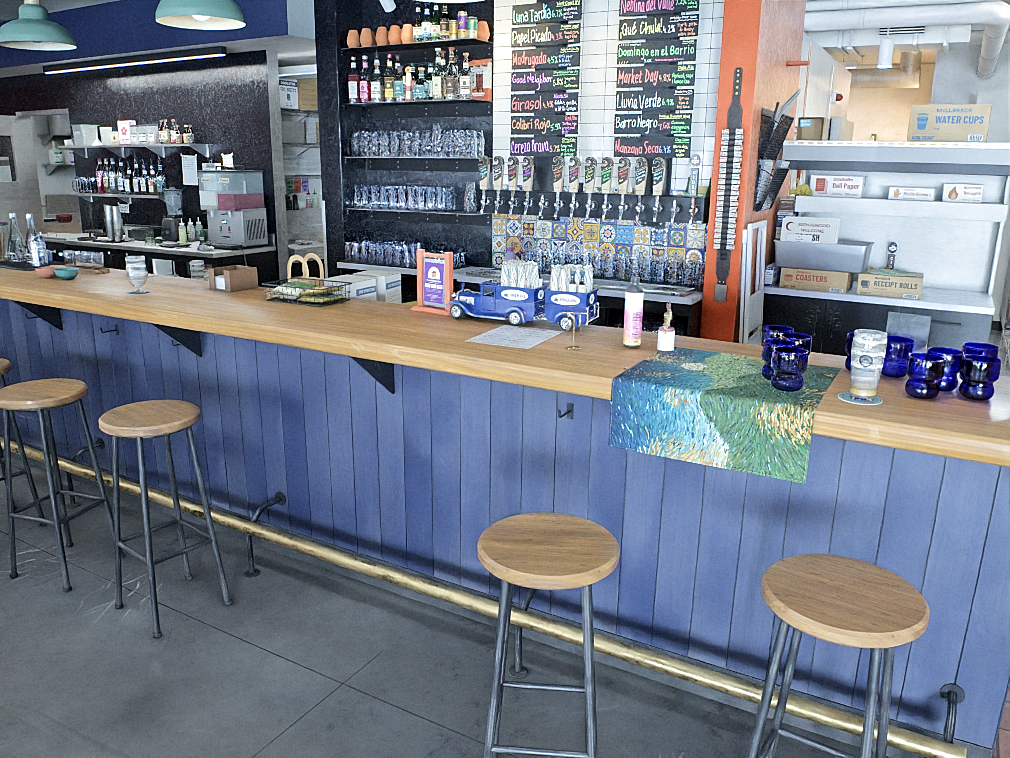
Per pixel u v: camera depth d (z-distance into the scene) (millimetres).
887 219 4700
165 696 2396
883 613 1524
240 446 3270
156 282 3506
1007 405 1828
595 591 2546
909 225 4648
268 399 3115
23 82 7740
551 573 1669
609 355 2260
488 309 2707
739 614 2309
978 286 4538
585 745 2223
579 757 1810
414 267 5180
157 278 3624
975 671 2006
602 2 4476
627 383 1996
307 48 5988
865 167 4463
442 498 2780
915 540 2010
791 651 1808
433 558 2874
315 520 3142
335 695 2421
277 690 2438
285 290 3043
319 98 5325
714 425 1900
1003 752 2185
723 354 2285
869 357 1801
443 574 2862
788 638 2248
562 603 2624
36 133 9943
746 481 2208
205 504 2787
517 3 4733
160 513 3649
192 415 2669
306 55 6390
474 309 2749
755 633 2297
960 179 4458
